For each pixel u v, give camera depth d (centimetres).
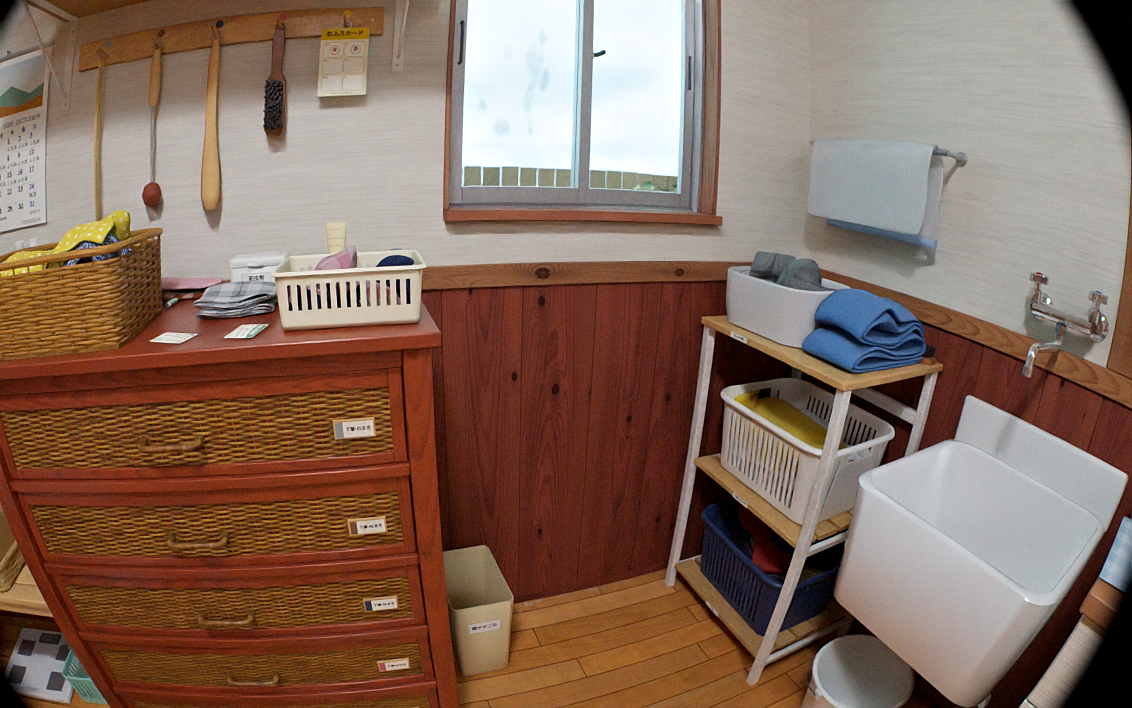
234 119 97.0
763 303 120.5
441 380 128.5
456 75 115.7
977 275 97.0
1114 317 62.9
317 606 85.2
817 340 107.6
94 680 70.7
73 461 63.8
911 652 71.8
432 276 119.9
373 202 112.7
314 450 77.8
